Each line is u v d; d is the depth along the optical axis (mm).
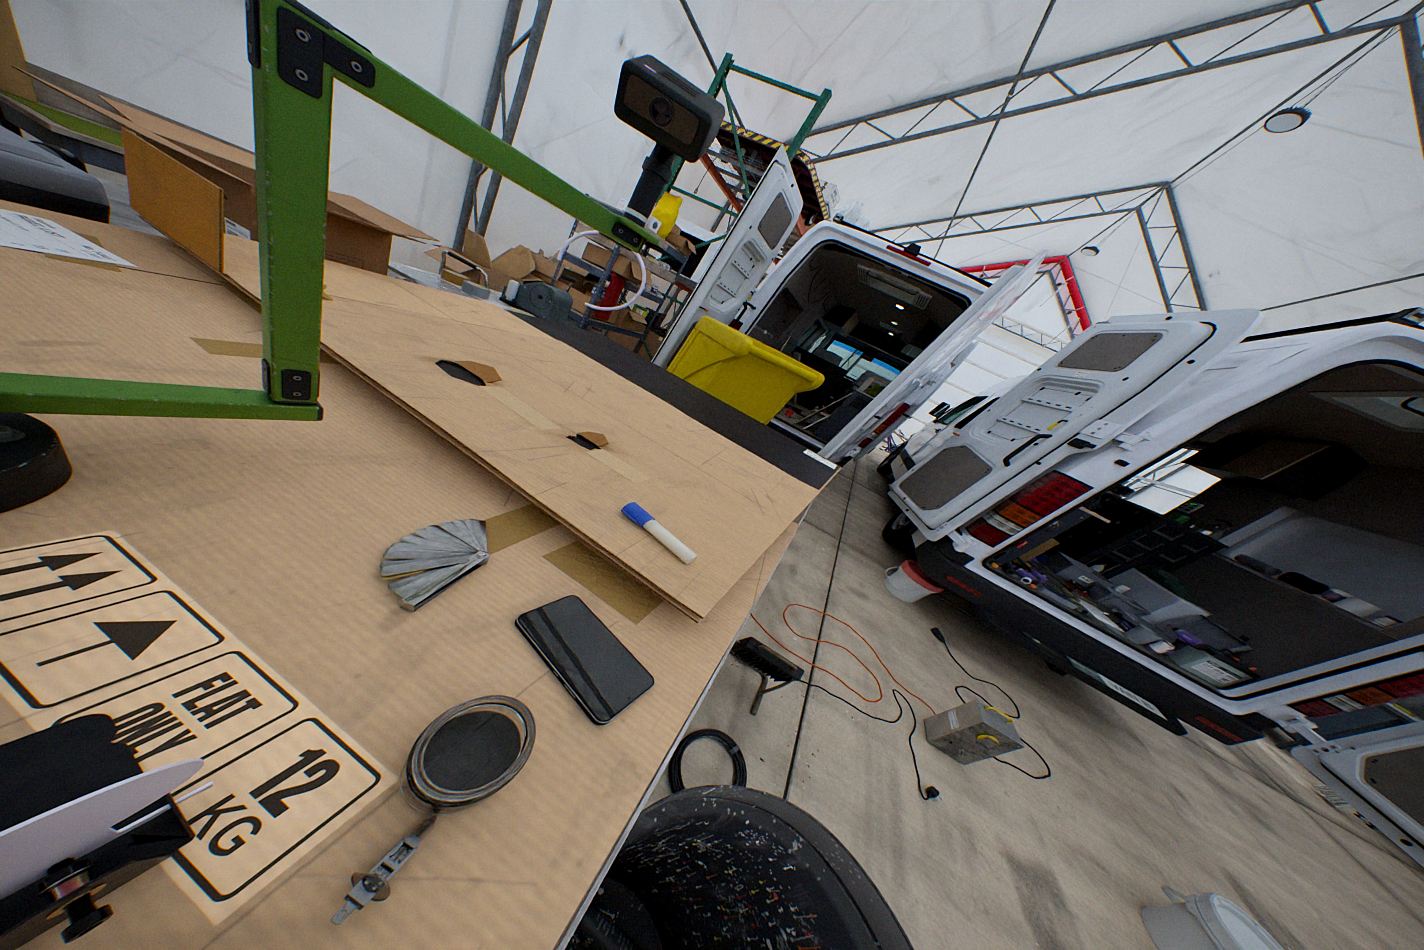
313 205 292
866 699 1581
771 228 2646
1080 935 1114
